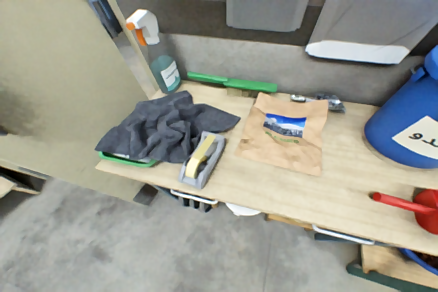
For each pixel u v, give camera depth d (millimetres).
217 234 1058
